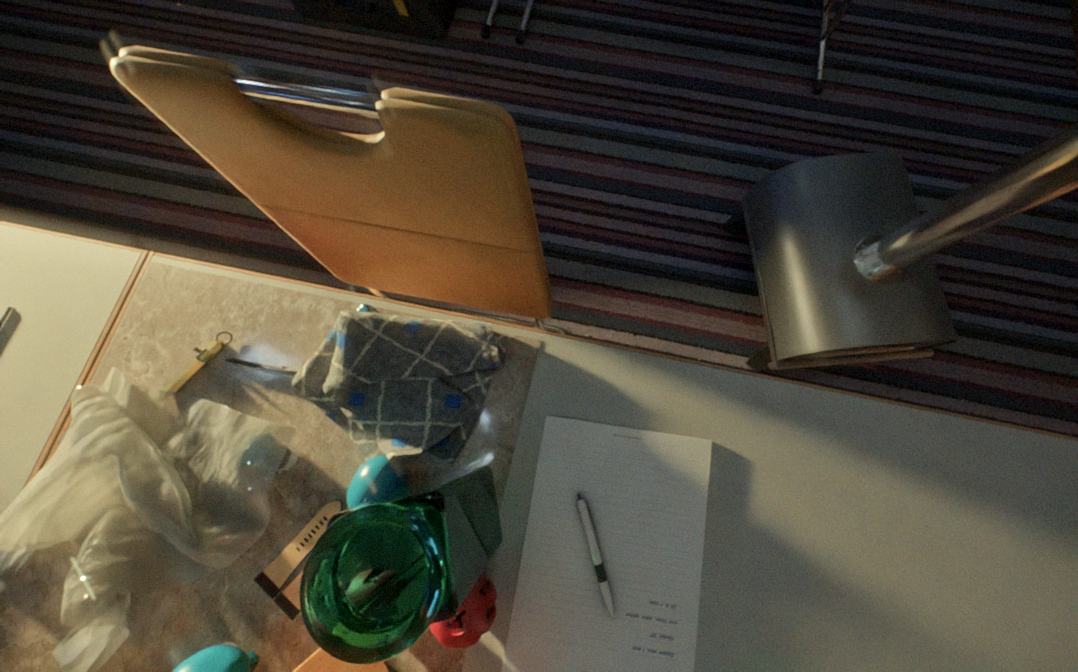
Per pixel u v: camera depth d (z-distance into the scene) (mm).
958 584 451
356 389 475
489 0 1587
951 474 478
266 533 461
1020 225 1363
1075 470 479
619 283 1312
